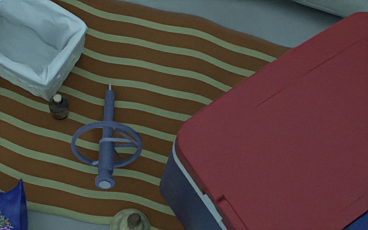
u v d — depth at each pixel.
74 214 1.290
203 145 0.962
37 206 1.285
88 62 1.393
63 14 1.265
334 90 1.020
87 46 1.404
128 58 1.408
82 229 1.286
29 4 1.291
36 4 1.278
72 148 1.271
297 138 0.987
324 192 0.967
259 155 0.971
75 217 1.288
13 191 1.204
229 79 1.425
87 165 1.324
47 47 1.365
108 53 1.405
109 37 1.417
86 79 1.380
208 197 0.990
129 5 1.446
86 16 1.425
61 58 1.235
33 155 1.316
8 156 1.308
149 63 1.411
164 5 1.462
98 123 1.222
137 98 1.383
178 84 1.405
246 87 1.000
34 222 1.278
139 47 1.419
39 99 1.353
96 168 1.325
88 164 1.312
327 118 1.004
